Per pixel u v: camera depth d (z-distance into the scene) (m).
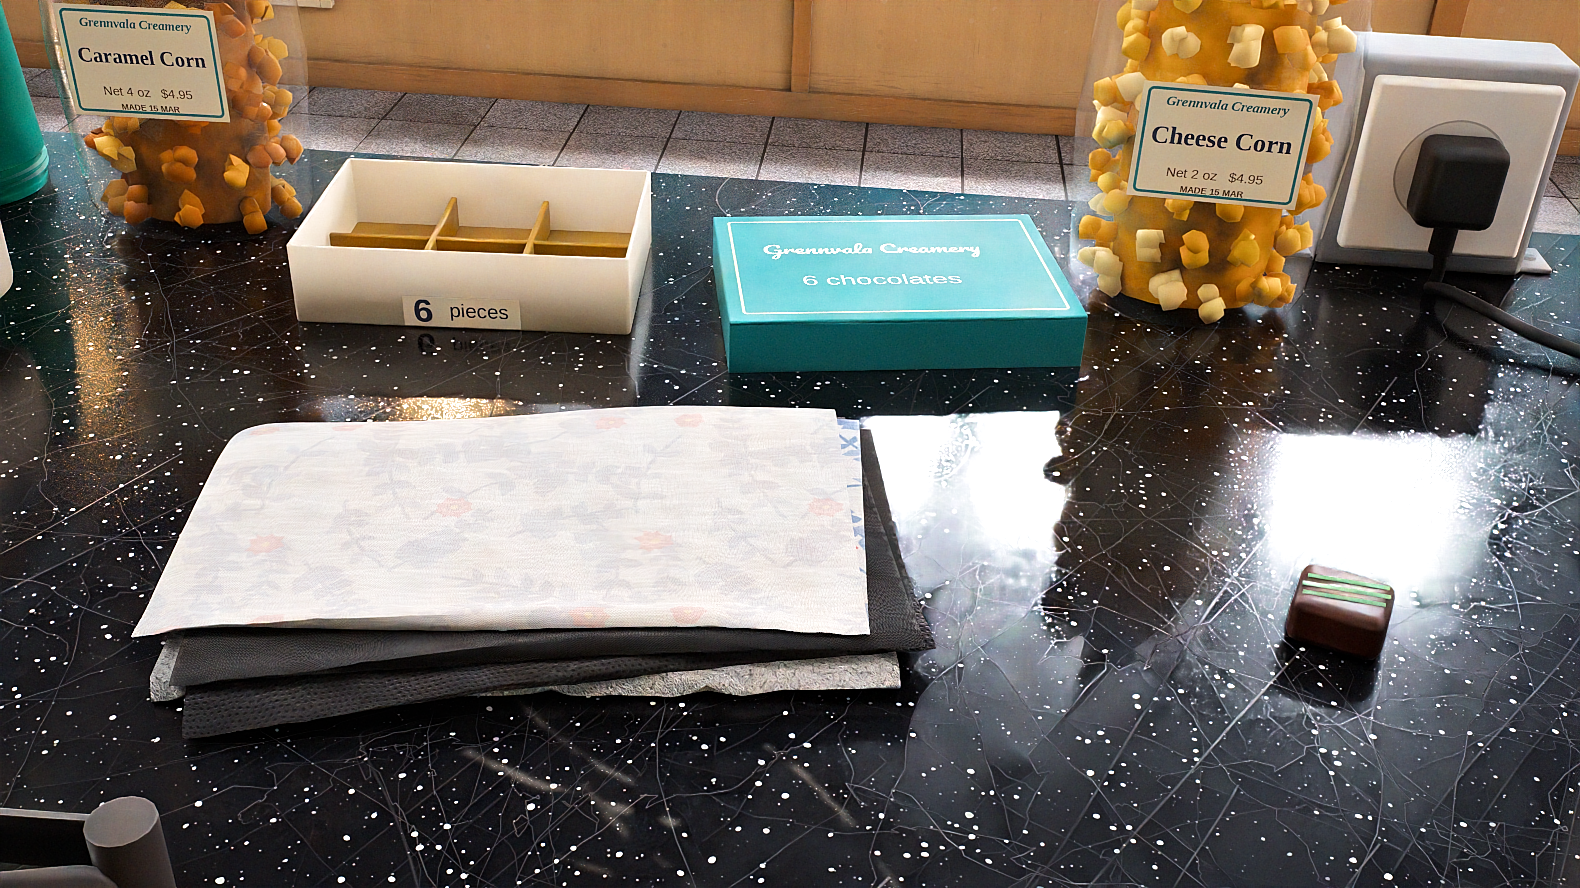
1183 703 0.480
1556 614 0.526
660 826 0.428
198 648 0.466
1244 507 0.575
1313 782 0.452
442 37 3.384
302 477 0.543
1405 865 0.426
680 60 3.364
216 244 0.735
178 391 0.618
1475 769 0.459
